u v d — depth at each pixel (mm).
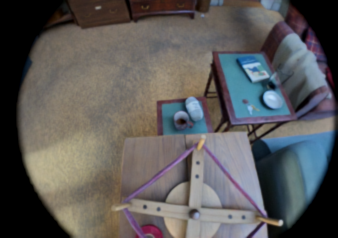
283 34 1025
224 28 2016
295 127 1275
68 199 1011
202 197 367
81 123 1327
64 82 1580
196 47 1806
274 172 463
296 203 326
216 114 1353
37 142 1232
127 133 1276
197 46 1815
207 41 1864
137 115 1359
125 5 1890
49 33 2178
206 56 1725
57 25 2289
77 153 1190
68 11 2152
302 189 319
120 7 1906
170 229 334
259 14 2268
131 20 2159
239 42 1860
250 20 2150
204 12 2238
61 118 1355
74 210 974
